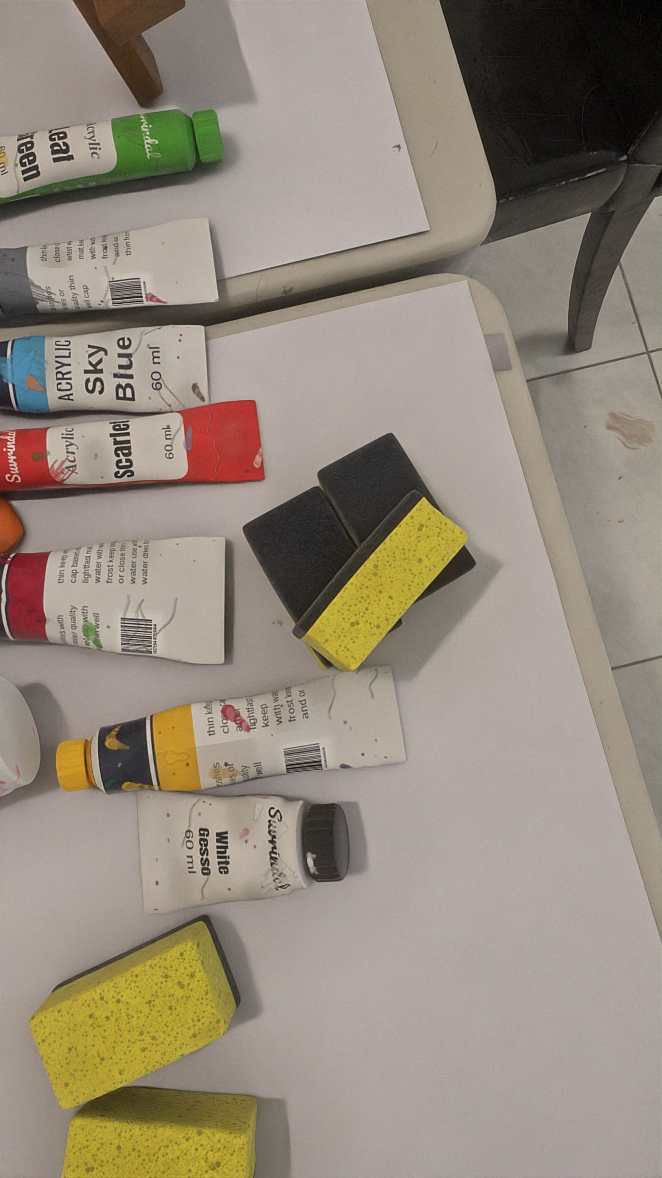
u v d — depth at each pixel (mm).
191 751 336
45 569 333
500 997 334
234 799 335
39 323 379
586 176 688
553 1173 325
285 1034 335
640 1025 332
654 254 1178
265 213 385
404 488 338
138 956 321
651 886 342
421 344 377
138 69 376
